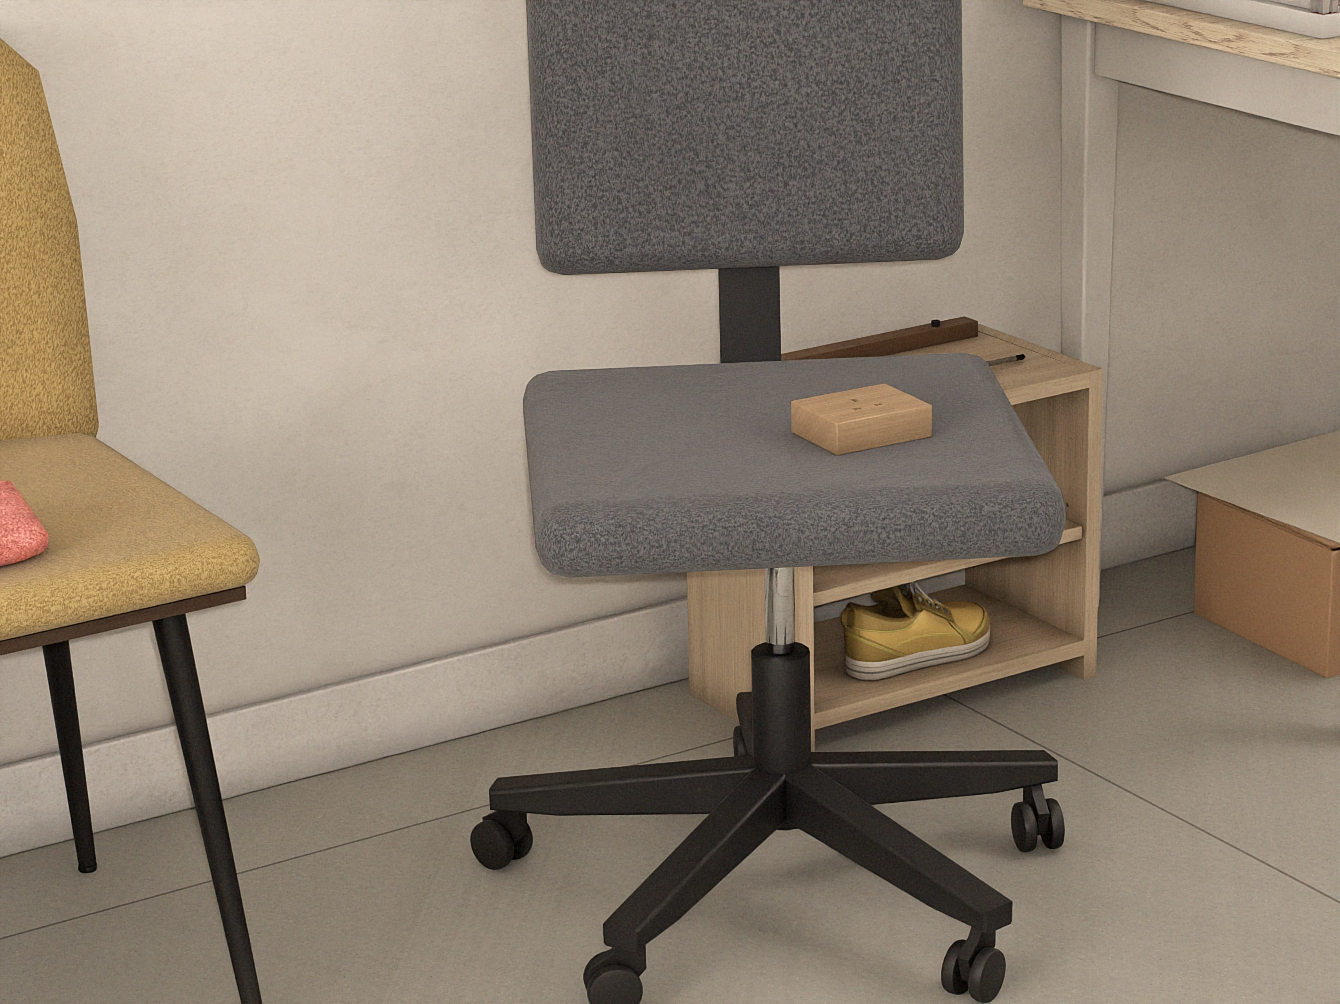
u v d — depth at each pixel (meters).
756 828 3.001
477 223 3.332
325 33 3.181
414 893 3.124
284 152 3.192
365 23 3.202
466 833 3.251
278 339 3.245
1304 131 3.919
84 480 2.878
